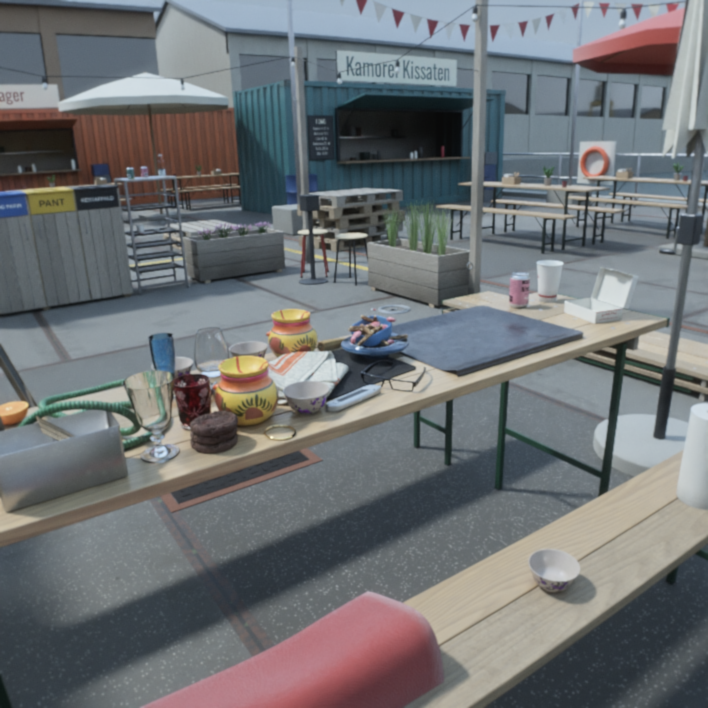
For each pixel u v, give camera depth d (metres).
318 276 6.403
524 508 2.236
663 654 1.557
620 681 1.483
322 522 2.190
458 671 0.982
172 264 6.208
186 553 2.034
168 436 1.176
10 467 0.913
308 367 1.439
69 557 2.018
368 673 0.887
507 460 2.582
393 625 0.959
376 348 1.508
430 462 2.587
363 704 0.874
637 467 2.401
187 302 5.465
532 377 3.489
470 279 4.996
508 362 1.523
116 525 2.195
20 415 1.234
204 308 5.236
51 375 3.735
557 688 1.474
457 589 1.170
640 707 1.407
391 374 1.457
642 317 1.879
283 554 2.020
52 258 5.253
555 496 2.304
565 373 3.534
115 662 1.586
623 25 3.415
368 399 1.325
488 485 2.397
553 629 1.061
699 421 1.348
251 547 2.059
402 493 2.361
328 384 1.348
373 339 1.549
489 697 0.943
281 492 2.390
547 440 2.744
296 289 5.840
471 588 1.172
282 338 1.523
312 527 2.162
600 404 3.102
